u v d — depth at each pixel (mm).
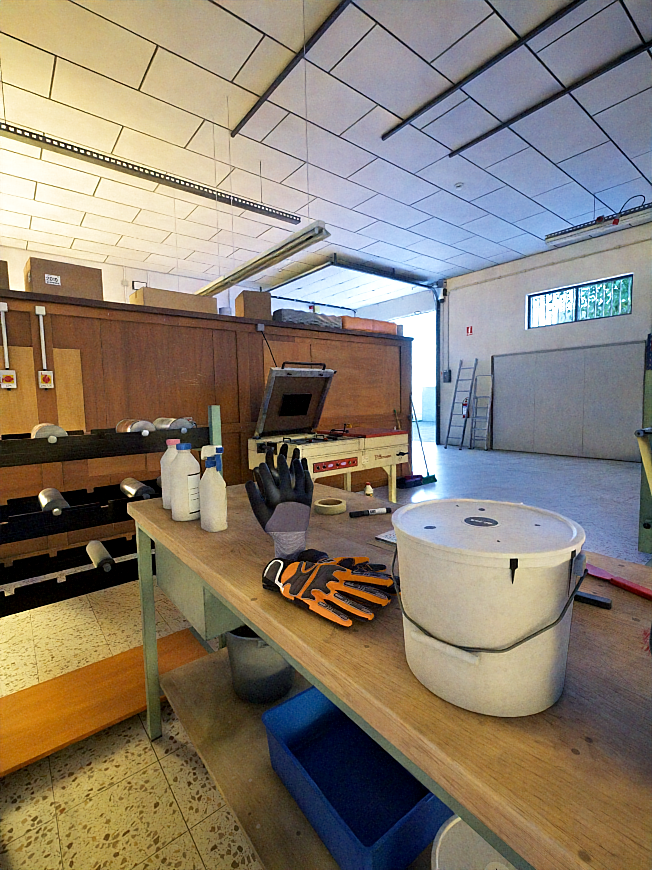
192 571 1020
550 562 429
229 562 906
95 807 1266
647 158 4926
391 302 11031
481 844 765
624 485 5429
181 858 1120
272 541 1033
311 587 698
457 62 3439
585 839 330
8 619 2383
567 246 7775
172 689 1467
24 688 1802
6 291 2986
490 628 442
